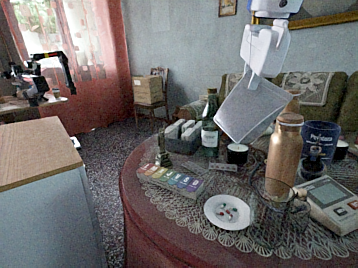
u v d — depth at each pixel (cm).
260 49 38.9
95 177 200.7
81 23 277.4
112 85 335.2
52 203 71.3
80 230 80.6
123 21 335.6
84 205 78.4
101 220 148.4
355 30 176.0
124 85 357.8
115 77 332.0
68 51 291.3
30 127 111.5
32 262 73.7
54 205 71.9
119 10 316.6
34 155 79.2
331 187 52.1
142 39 322.2
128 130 321.4
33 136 98.5
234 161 72.0
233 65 244.7
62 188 71.7
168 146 81.8
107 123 344.9
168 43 293.4
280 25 34.1
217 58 254.4
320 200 48.6
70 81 216.4
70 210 75.8
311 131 66.4
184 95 305.4
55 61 270.9
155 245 45.7
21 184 64.3
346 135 164.1
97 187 185.3
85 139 294.6
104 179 196.5
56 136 97.0
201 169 69.7
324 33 187.3
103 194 175.5
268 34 35.4
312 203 47.9
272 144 52.8
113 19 319.1
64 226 76.4
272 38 34.5
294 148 49.8
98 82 309.1
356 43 177.8
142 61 337.8
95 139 292.8
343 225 44.1
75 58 298.7
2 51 238.2
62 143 88.7
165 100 313.5
